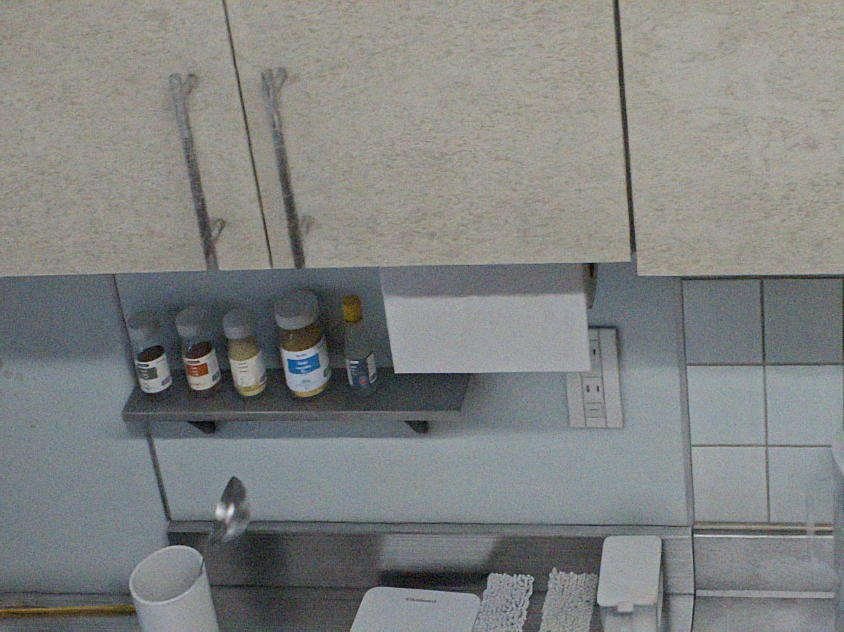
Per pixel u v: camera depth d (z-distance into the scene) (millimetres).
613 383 2093
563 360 1798
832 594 2191
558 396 2122
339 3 1517
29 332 2194
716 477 2146
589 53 1507
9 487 2334
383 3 1511
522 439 2164
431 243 1630
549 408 2133
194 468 2268
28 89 1608
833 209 1550
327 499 2260
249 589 2330
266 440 2226
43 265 1709
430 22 1514
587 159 1560
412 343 1816
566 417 2137
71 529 2356
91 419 2252
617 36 1509
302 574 2308
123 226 1671
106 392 2225
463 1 1499
